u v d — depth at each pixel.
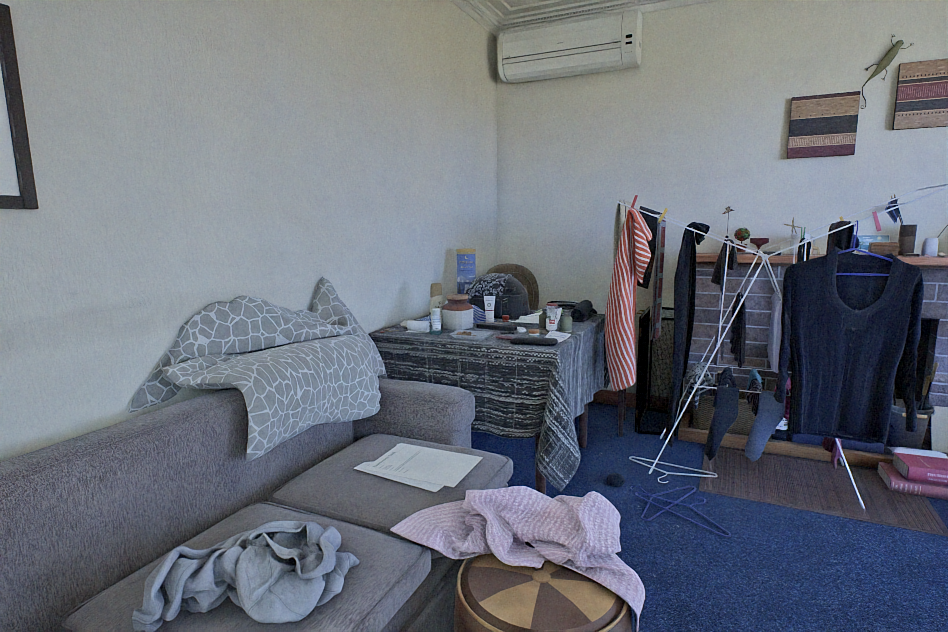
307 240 2.030
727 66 2.978
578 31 3.079
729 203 3.080
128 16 1.389
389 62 2.438
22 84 1.192
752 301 2.958
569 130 3.388
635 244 2.380
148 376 1.496
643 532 2.074
